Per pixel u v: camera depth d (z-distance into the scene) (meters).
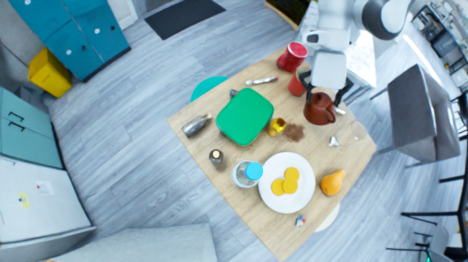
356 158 0.574
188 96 1.400
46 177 0.770
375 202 1.246
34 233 0.436
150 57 1.497
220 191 0.505
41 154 0.817
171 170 1.212
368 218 1.196
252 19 1.768
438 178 1.388
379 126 1.499
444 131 0.875
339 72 0.404
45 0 0.521
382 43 1.025
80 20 0.855
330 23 0.328
